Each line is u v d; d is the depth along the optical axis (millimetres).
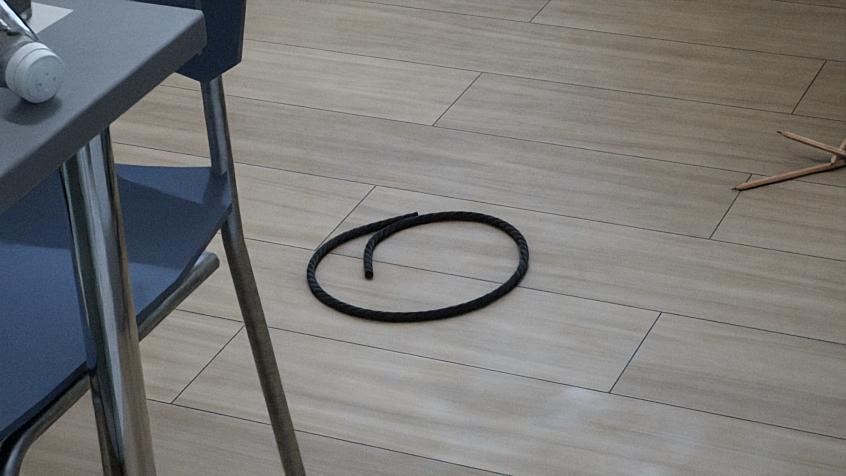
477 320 2589
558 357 2510
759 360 2482
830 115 2998
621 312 2587
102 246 1571
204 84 1878
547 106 3071
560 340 2541
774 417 2384
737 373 2462
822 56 3160
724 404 2410
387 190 2882
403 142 2999
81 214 1558
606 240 2736
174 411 2457
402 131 3028
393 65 3216
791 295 2599
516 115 3052
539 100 3089
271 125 3066
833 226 2736
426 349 2540
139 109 3133
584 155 2937
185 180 1910
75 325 1729
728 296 2605
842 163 2866
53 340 1710
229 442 2398
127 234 1866
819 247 2693
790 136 2885
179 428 2427
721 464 2314
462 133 3013
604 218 2785
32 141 1378
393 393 2464
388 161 2953
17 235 1890
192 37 1529
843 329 2529
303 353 2547
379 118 3067
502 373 2487
